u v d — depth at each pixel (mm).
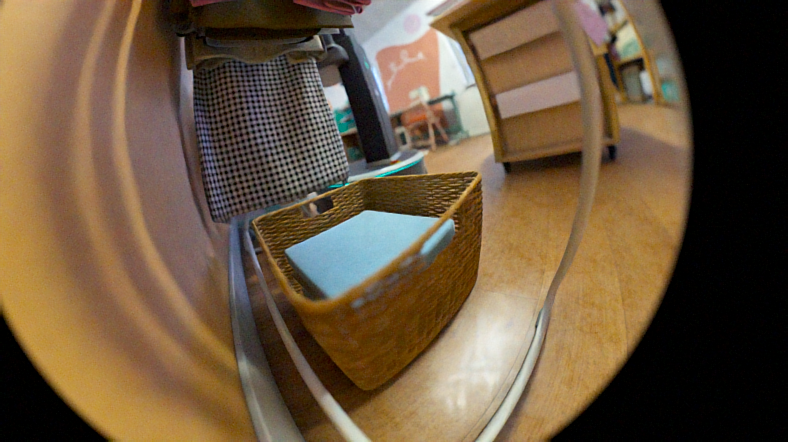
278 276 164
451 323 204
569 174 353
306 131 564
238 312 264
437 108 3017
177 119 382
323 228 516
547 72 429
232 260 510
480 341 131
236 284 390
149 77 200
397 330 152
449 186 349
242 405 56
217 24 244
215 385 60
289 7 321
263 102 527
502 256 294
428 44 2735
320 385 97
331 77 989
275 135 533
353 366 117
